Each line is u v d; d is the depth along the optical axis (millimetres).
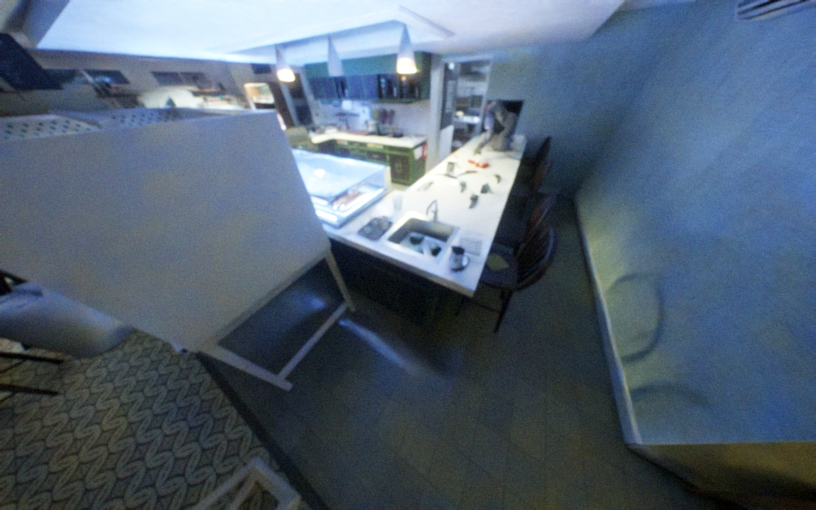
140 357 1574
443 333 1671
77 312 1451
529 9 1346
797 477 708
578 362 1476
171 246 626
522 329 1683
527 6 1291
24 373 1502
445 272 1033
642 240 1576
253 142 731
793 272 762
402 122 3960
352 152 4263
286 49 2915
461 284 969
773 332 758
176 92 4944
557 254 2401
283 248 974
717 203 1121
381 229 1352
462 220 1423
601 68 2540
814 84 893
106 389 1409
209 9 1195
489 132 2314
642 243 1565
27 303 1275
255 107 5554
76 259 487
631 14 2213
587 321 1726
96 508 1005
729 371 838
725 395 824
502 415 1251
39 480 1083
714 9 1696
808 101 893
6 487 1066
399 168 3889
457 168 2301
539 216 1525
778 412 685
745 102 1165
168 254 626
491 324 1724
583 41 2486
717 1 1694
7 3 1354
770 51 1128
